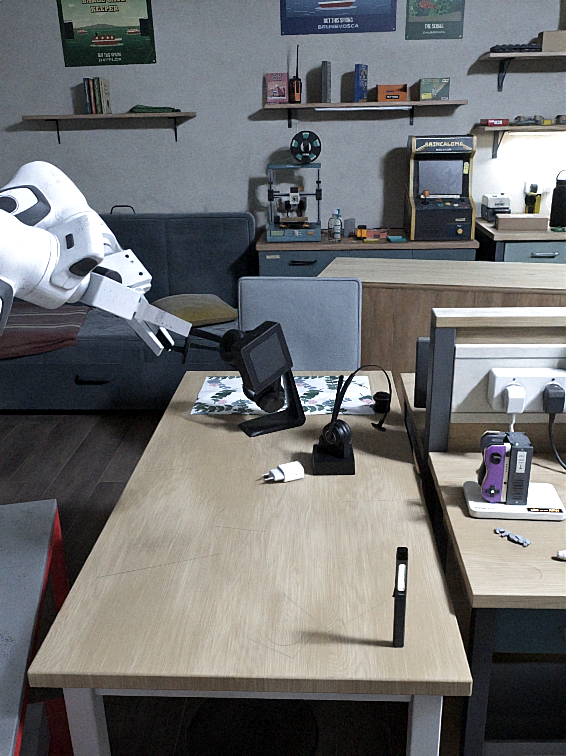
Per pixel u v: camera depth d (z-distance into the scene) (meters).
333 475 1.407
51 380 3.476
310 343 2.449
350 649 0.949
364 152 3.881
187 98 3.827
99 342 3.403
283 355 1.119
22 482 2.939
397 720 1.751
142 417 3.551
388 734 1.712
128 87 3.821
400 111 3.799
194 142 3.905
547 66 3.689
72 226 0.843
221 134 3.883
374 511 1.276
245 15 3.672
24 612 1.149
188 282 3.952
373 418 1.665
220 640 0.970
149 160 3.950
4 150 3.968
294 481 1.387
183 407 1.751
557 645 1.051
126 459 3.118
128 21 3.705
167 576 1.108
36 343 3.395
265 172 3.943
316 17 3.657
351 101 3.793
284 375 1.610
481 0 3.597
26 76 3.826
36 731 1.433
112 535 1.220
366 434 1.583
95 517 2.670
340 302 2.393
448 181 3.622
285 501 1.316
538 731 1.444
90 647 0.963
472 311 1.338
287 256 3.590
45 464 3.088
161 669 0.922
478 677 1.066
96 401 3.505
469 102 3.767
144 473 1.430
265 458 1.482
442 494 1.250
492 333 1.333
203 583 1.090
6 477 2.983
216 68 3.767
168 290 3.988
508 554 1.077
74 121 3.896
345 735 1.711
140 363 3.422
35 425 3.485
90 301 0.875
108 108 3.782
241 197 3.997
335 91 3.779
